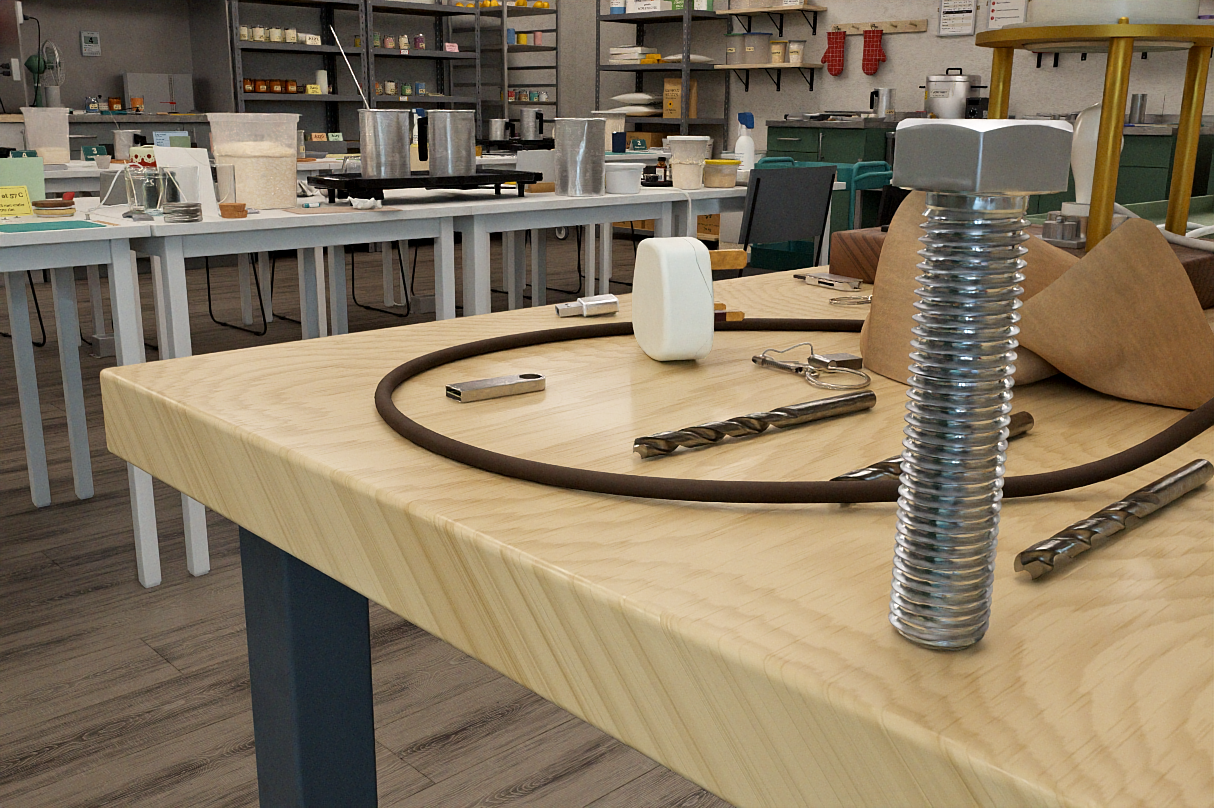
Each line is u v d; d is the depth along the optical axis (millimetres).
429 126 2761
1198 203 1168
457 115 2733
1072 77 6412
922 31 7026
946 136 197
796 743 218
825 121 6894
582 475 316
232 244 2318
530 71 8986
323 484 338
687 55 7798
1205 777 185
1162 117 6085
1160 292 400
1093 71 6323
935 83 6585
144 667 2010
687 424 388
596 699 261
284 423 384
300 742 481
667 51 8554
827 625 238
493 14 8320
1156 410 412
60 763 1716
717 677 231
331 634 481
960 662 222
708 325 464
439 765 1721
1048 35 604
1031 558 262
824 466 344
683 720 240
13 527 2665
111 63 6811
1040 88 6554
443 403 412
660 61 8152
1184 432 309
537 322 569
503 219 2787
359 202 2496
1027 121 194
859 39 7354
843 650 227
